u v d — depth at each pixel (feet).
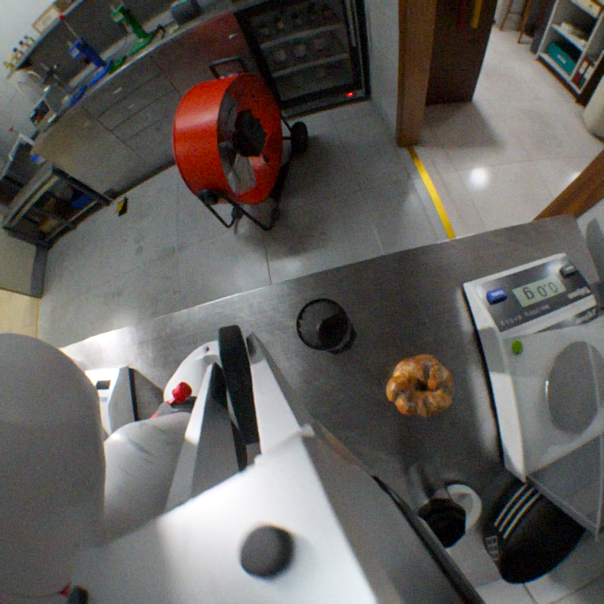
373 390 1.182
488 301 0.986
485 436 1.004
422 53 2.503
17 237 5.842
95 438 0.327
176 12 2.557
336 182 4.711
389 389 1.107
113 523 0.422
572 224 1.038
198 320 1.467
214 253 5.040
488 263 1.149
